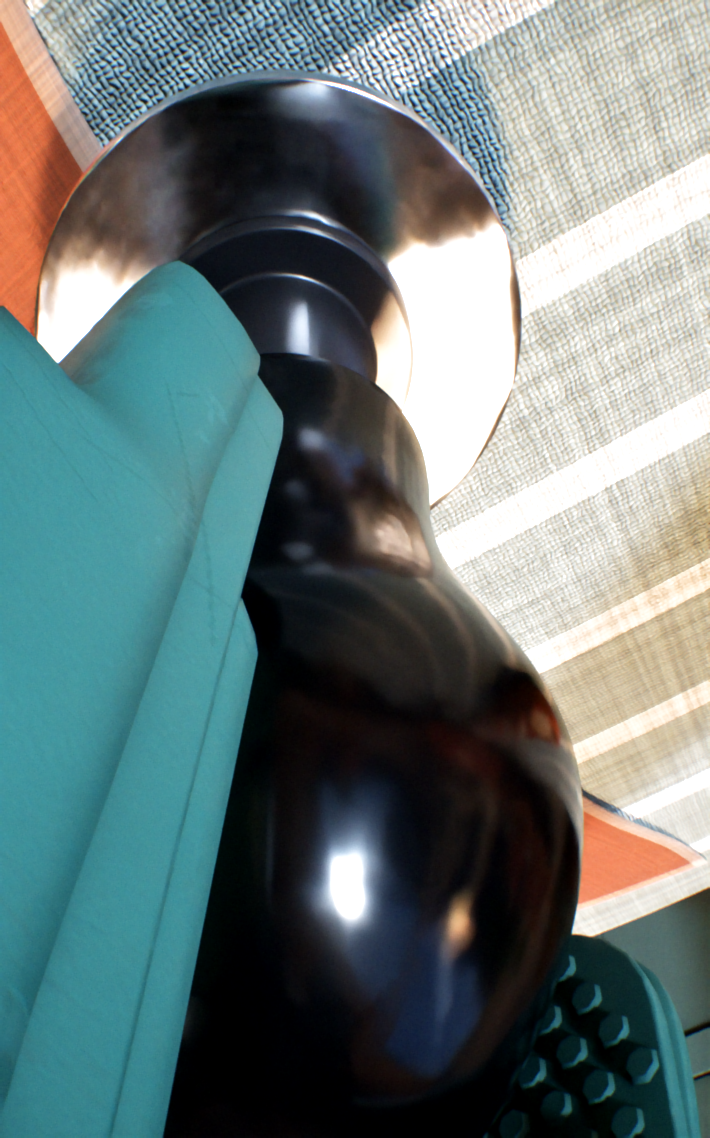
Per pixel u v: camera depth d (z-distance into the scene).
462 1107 0.051
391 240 0.100
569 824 0.060
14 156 0.101
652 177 0.107
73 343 0.106
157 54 0.096
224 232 0.097
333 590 0.056
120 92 0.098
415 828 0.050
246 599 0.055
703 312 0.121
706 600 0.162
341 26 0.095
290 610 0.054
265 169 0.094
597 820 0.211
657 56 0.096
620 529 0.149
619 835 0.218
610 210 0.111
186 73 0.097
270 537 0.061
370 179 0.095
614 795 0.207
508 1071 0.055
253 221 0.097
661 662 0.174
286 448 0.075
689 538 0.151
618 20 0.094
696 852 0.232
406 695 0.053
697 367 0.127
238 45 0.096
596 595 0.160
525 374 0.128
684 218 0.111
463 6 0.093
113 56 0.095
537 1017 0.057
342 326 0.099
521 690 0.059
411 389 0.114
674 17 0.093
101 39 0.094
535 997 0.056
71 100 0.097
